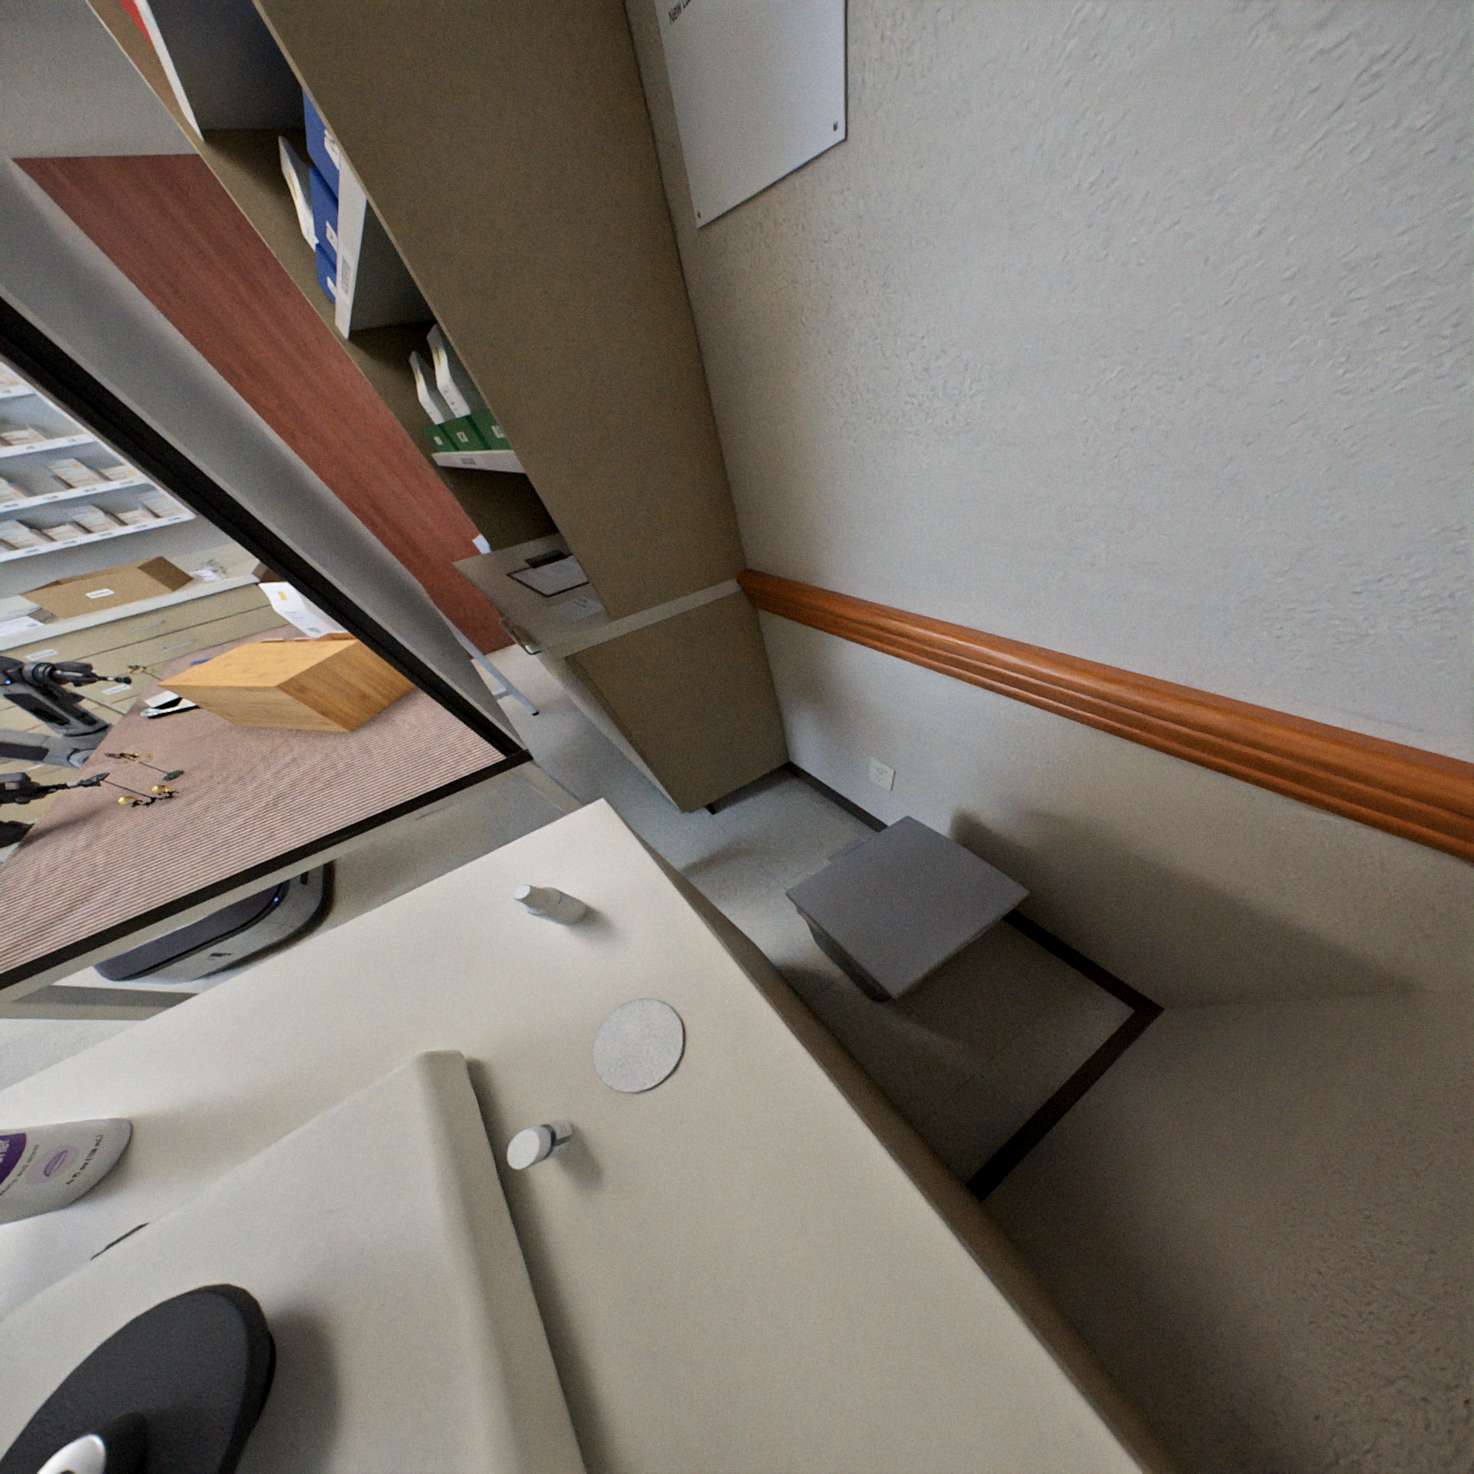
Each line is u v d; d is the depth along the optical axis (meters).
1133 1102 0.617
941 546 0.509
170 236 1.361
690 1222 0.207
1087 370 0.323
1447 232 0.204
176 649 1.768
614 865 0.371
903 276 0.367
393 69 0.349
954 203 0.316
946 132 0.297
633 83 0.413
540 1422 0.158
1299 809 0.414
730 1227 0.203
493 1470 0.144
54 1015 0.585
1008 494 0.419
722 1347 0.179
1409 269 0.216
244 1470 0.151
